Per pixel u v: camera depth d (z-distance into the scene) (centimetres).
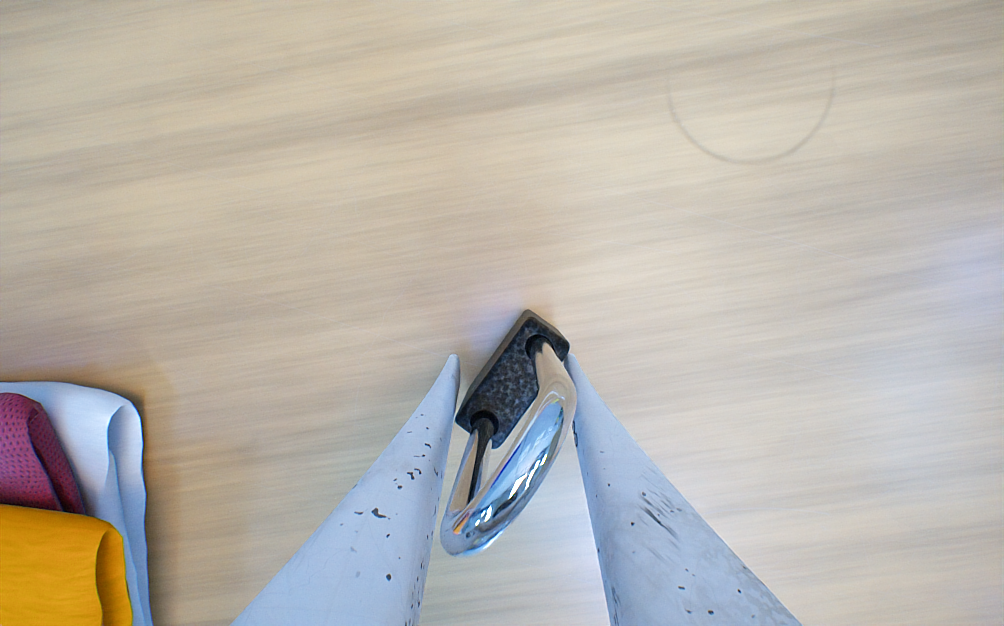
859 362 19.8
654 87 19.5
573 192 19.7
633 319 19.9
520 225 19.8
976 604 20.0
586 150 19.7
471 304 20.0
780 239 19.6
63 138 20.2
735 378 19.9
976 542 19.9
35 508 17.4
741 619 7.9
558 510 20.3
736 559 9.1
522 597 20.5
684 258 19.7
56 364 20.6
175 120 20.0
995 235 19.4
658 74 19.5
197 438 20.5
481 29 19.6
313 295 20.2
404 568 9.2
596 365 20.0
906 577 20.1
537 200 19.8
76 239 20.3
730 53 19.4
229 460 20.6
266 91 19.9
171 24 19.9
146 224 20.2
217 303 20.3
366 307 20.1
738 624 7.8
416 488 11.0
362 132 19.8
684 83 19.5
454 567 20.5
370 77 19.7
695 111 19.5
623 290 19.9
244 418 20.5
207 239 20.2
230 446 20.5
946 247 19.5
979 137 19.3
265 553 20.7
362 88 19.8
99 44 20.0
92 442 18.9
